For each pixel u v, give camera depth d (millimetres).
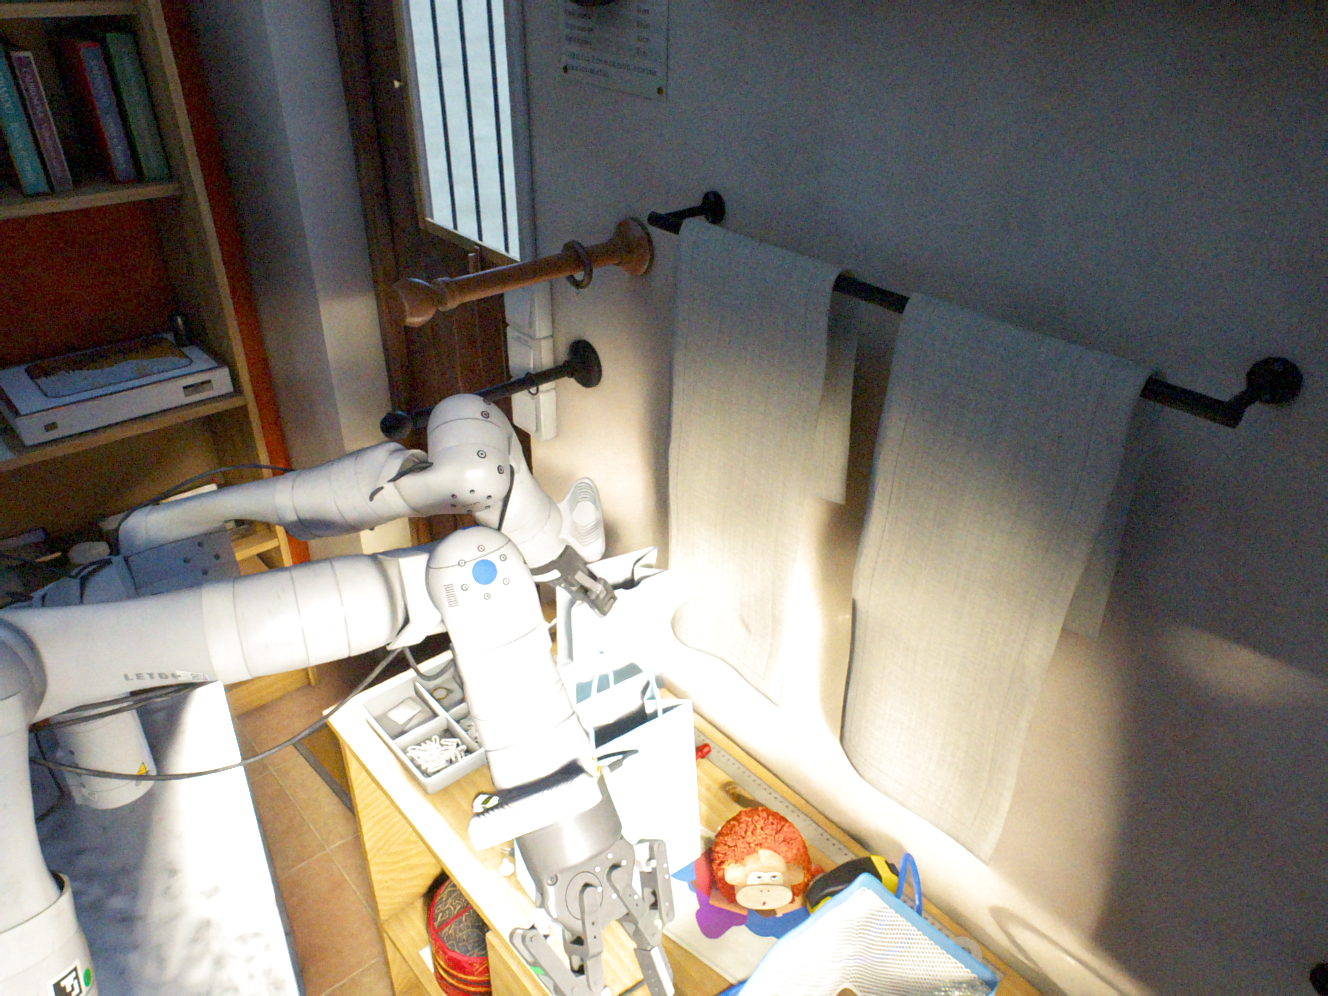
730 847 1150
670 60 1092
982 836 992
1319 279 695
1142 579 873
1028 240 845
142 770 1355
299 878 2119
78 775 1314
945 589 903
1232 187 716
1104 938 1052
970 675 932
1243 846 891
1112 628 913
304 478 879
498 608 673
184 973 1147
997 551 852
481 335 2001
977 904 1184
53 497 2314
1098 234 799
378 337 2262
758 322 977
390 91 1924
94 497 2375
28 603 1191
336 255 2115
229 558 940
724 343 1021
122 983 1137
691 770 1172
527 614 686
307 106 1952
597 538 973
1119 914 1025
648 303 1267
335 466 872
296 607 637
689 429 1119
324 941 1996
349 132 2027
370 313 2223
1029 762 1045
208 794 1366
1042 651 859
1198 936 961
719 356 1034
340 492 861
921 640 953
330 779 2345
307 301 2178
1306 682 798
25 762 572
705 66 1056
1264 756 846
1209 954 959
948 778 1003
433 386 2236
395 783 1343
